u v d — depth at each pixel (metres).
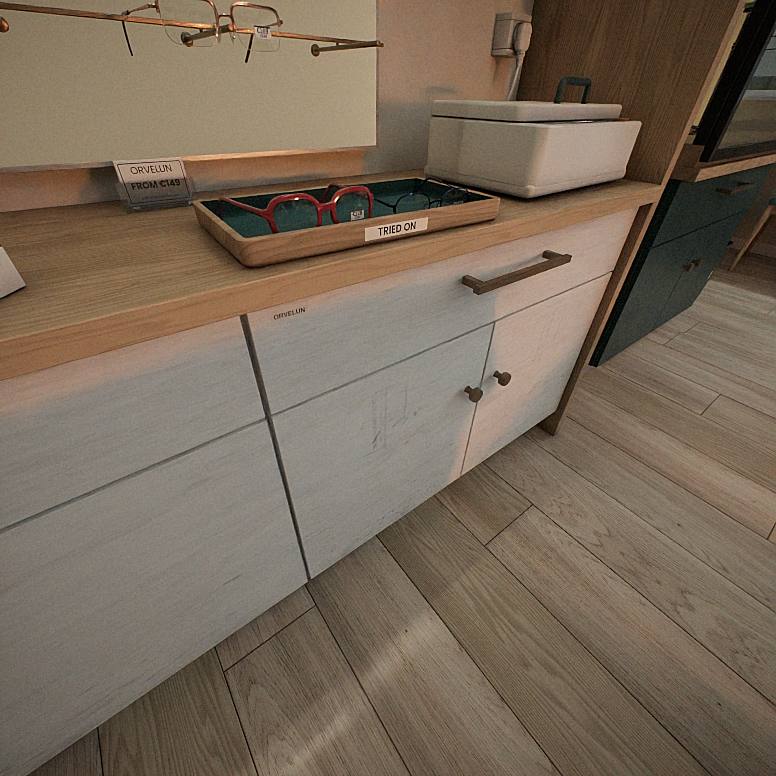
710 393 1.432
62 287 0.318
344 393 0.533
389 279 0.475
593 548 0.929
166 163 0.520
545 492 1.058
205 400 0.403
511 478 1.094
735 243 2.833
